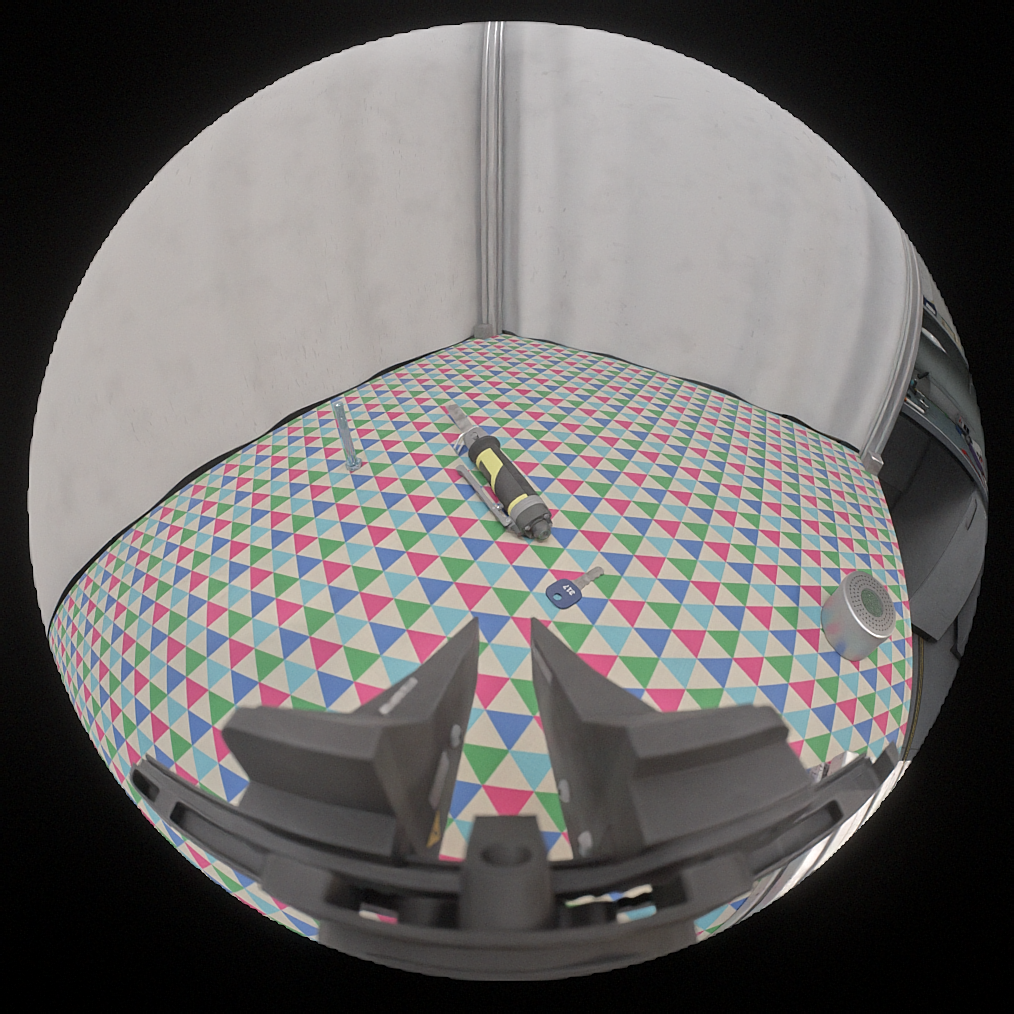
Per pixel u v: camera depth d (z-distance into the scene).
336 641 0.228
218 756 0.150
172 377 0.310
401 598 0.258
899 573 0.252
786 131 0.202
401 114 0.341
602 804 0.050
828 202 0.263
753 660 0.213
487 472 0.340
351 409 0.484
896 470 1.207
